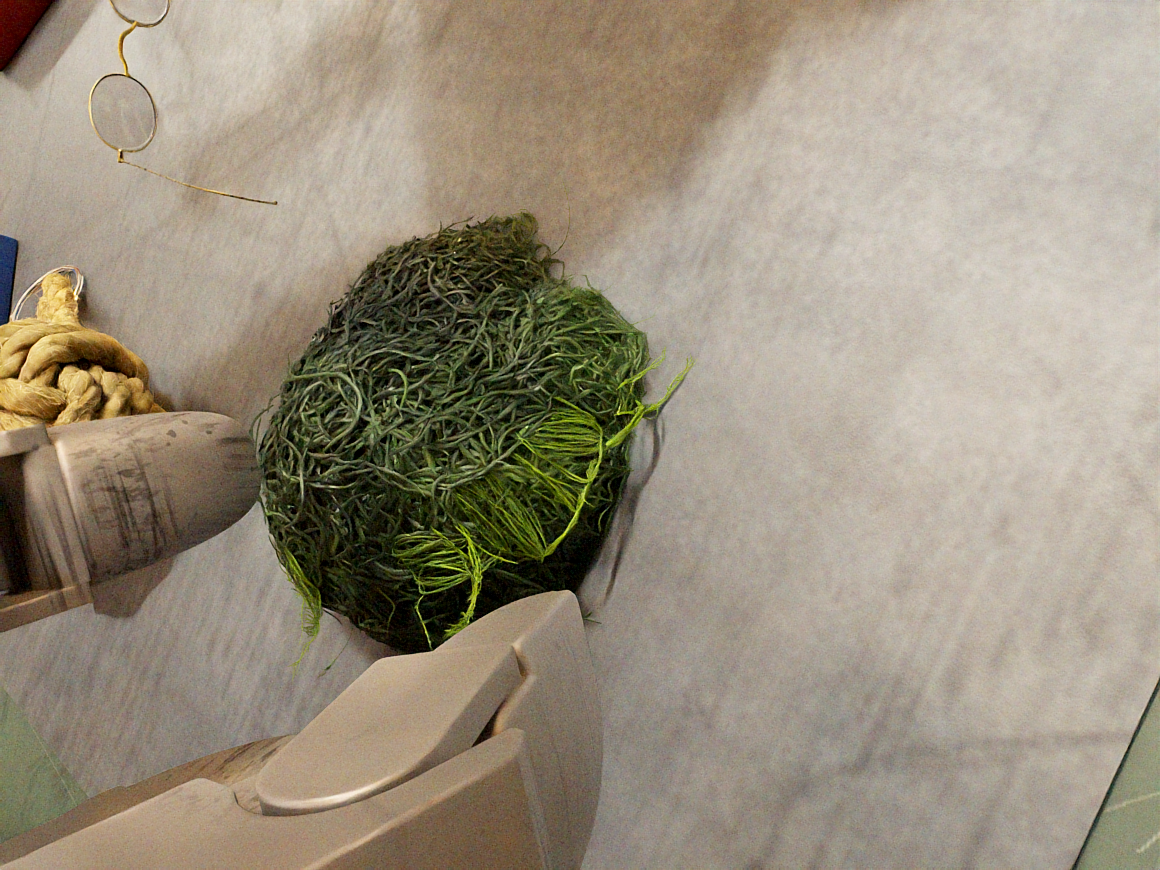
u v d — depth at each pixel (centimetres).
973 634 15.4
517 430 18.7
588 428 19.4
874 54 18.1
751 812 16.9
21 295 35.6
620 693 18.7
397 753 7.1
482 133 23.6
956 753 15.2
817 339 17.7
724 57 20.0
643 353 19.7
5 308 35.7
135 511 14.2
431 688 8.3
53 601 13.5
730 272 19.0
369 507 18.7
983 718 15.1
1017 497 15.4
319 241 26.4
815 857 16.1
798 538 17.3
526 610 10.4
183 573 27.2
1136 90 15.5
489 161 23.3
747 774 17.0
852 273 17.6
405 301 20.9
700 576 18.2
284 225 27.4
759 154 19.1
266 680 24.5
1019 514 15.3
